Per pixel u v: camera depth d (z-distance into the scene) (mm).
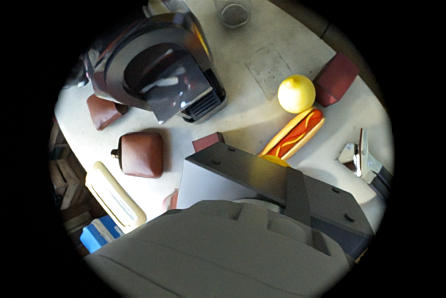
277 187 82
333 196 89
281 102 244
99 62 79
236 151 118
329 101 241
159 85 139
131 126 343
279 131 288
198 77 132
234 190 81
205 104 271
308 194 84
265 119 291
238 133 302
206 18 292
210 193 88
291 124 258
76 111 374
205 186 88
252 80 289
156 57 121
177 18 83
